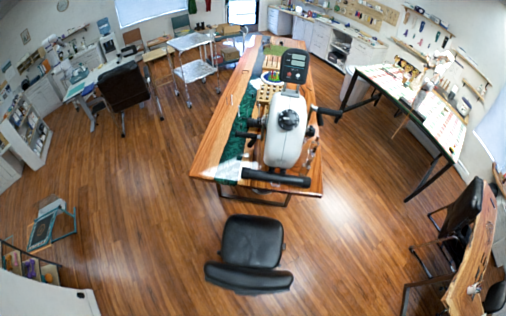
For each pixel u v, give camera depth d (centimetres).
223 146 119.4
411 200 175.6
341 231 159.4
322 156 212.0
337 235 157.2
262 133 103.9
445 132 126.0
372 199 178.8
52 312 43.0
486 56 87.0
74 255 122.6
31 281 41.8
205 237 155.0
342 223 164.2
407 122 263.8
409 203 173.4
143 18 305.5
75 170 185.6
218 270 72.6
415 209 168.1
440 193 178.6
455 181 189.4
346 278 131.8
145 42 346.4
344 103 217.2
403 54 234.2
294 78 81.1
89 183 176.8
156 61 357.2
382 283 123.9
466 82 135.9
